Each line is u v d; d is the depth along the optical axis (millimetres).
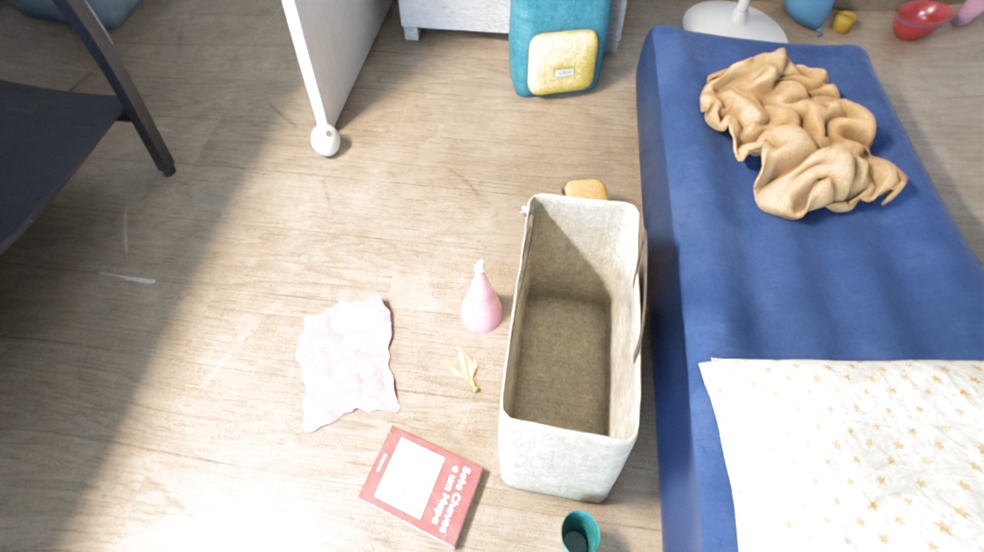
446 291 1288
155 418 1119
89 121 1309
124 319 1258
